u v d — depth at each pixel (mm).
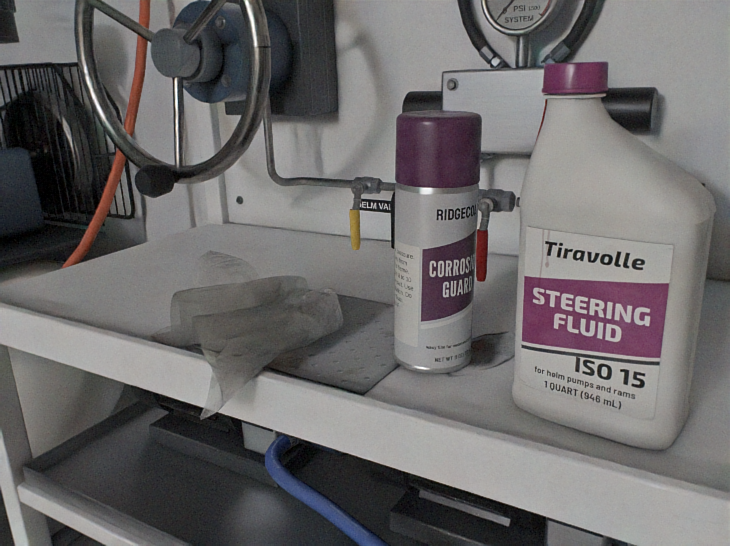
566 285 400
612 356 393
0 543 1249
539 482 385
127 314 667
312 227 971
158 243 943
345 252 859
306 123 922
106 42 1113
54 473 804
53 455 820
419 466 430
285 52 791
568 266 396
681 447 404
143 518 715
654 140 695
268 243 919
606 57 696
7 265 1007
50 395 983
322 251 868
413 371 518
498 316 623
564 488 377
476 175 471
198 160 1081
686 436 416
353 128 884
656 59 672
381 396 480
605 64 380
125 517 691
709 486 367
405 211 478
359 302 666
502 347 555
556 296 406
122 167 961
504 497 401
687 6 645
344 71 866
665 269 362
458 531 639
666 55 666
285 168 965
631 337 383
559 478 377
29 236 1092
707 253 384
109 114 774
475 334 584
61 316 668
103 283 770
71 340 606
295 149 945
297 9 785
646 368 383
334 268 792
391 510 673
